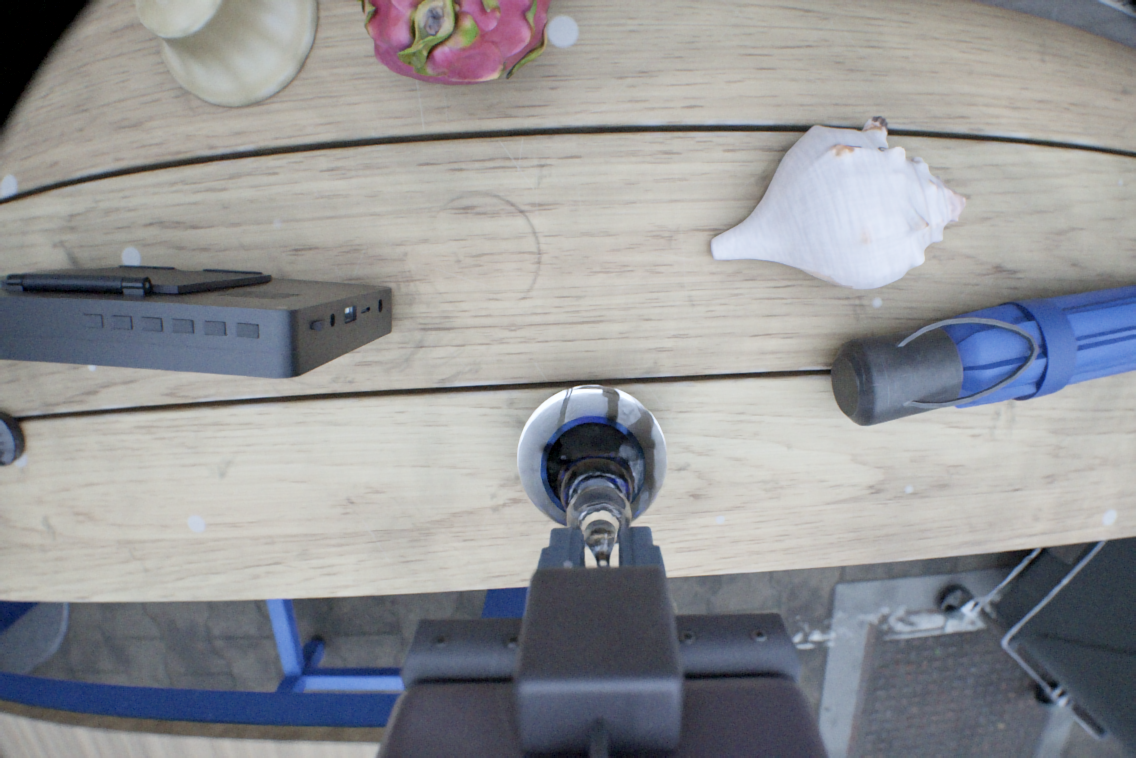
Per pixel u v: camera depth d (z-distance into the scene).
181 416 0.307
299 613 1.251
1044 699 1.421
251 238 0.282
